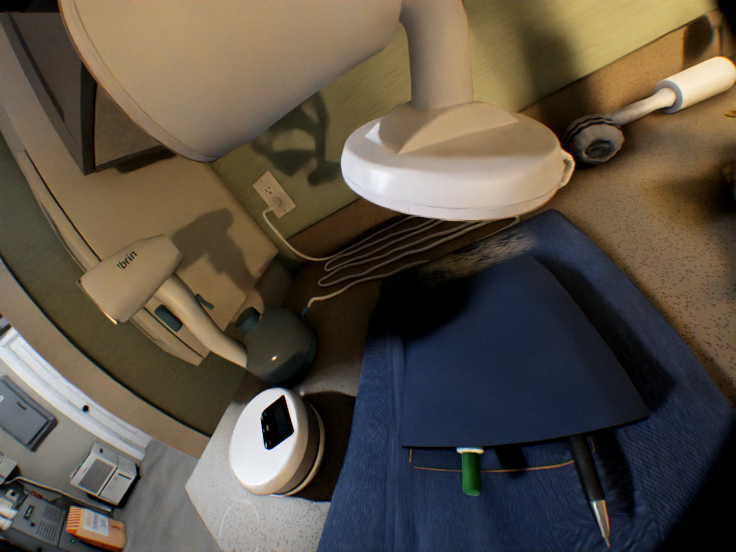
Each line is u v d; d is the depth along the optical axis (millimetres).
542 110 184
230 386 661
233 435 162
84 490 635
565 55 131
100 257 239
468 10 163
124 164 312
